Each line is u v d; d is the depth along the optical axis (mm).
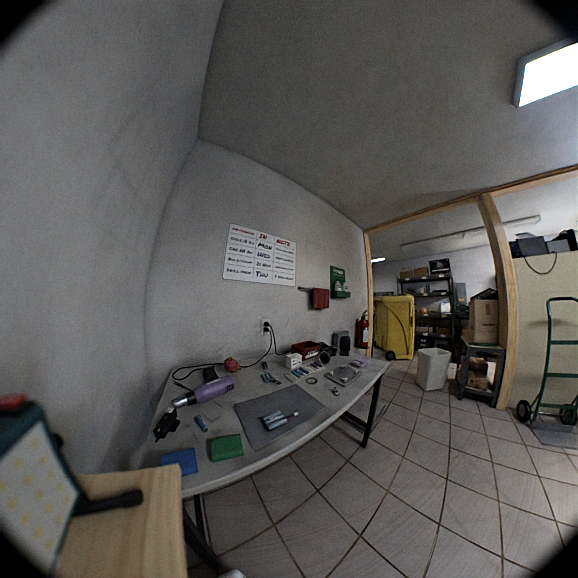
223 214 801
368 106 454
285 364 775
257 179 963
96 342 198
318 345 925
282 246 1060
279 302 1013
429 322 2536
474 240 1528
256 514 255
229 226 820
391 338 2154
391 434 685
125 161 198
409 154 690
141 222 394
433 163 678
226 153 804
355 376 588
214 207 765
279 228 1061
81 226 136
